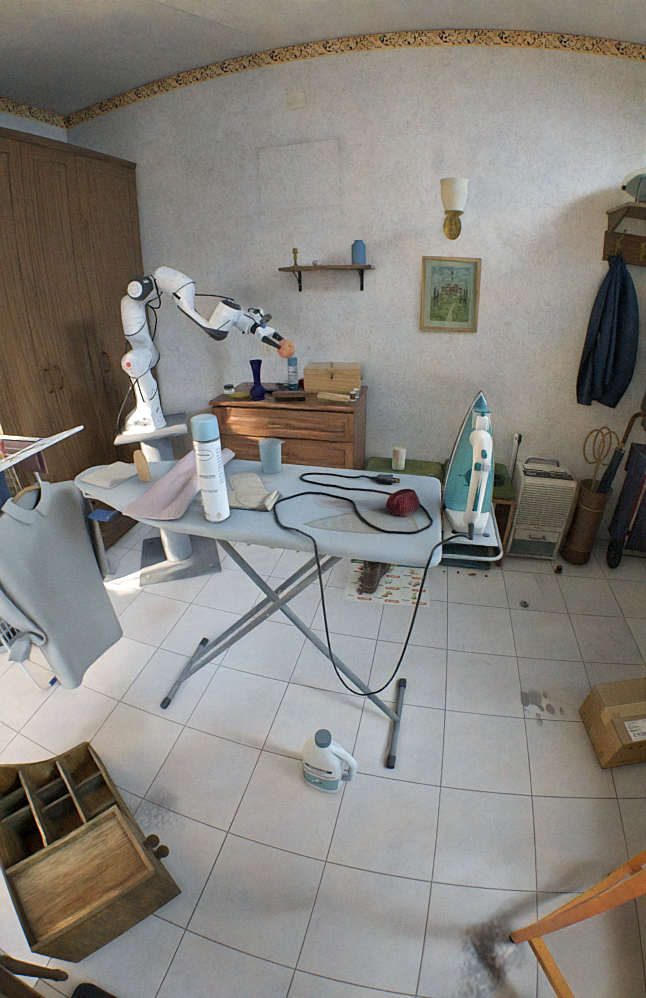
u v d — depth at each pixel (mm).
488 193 1642
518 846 869
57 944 526
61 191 1548
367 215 1847
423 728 1282
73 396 1894
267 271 2107
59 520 1243
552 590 1868
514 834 904
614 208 1412
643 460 1755
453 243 1799
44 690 1376
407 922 727
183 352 2459
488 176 1605
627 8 874
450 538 788
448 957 632
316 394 2056
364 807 1041
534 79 1320
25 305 1526
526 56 1276
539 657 1507
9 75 1302
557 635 1601
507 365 1985
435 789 1074
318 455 2028
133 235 2109
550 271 1719
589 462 1930
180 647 1656
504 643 1600
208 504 879
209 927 722
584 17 1015
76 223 1688
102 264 1925
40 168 1398
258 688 1471
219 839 951
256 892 816
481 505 801
